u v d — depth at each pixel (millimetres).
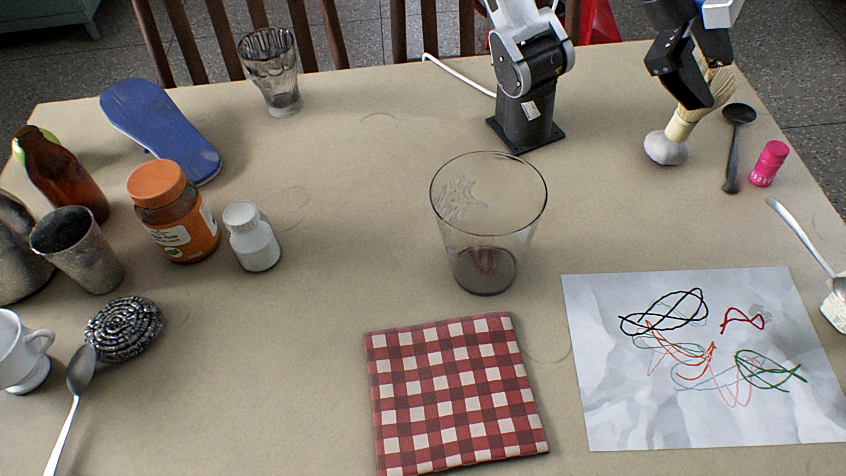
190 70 1224
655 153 793
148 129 858
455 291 705
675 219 754
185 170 831
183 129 865
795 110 1963
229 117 931
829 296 638
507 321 668
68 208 686
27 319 713
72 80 2302
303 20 1183
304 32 1200
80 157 893
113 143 908
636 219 758
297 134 896
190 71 1225
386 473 569
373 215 786
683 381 618
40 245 670
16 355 603
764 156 749
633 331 658
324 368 652
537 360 644
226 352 670
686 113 658
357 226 776
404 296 704
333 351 664
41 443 613
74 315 713
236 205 690
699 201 771
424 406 611
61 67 2364
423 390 622
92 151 900
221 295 720
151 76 2284
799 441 572
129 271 750
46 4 2297
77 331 698
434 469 568
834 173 1778
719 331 652
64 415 632
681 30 569
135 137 850
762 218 747
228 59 1218
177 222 687
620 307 678
